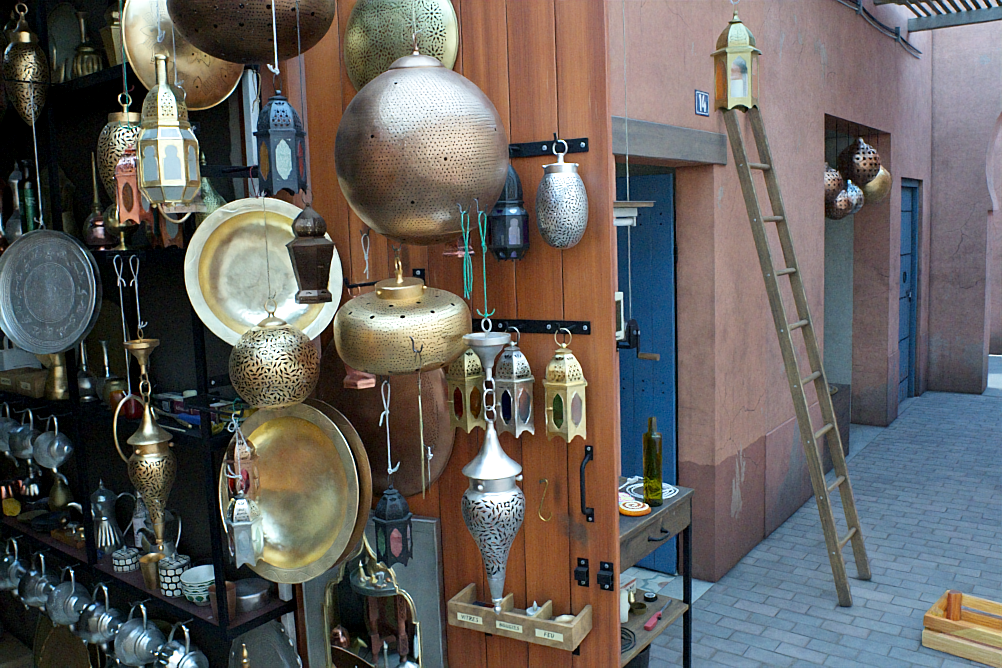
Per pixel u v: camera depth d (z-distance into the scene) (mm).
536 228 1742
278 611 2149
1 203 2711
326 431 1818
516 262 1774
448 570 1957
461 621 1823
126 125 1873
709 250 4022
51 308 2171
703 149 3828
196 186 1624
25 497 2996
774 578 4241
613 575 1759
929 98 8069
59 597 2451
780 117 4666
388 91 1393
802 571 4298
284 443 1952
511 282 1785
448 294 1532
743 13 4181
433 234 1465
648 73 3401
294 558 1872
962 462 6014
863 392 7195
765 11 4424
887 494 5413
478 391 1857
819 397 4186
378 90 1404
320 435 1898
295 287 1975
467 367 1754
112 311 2615
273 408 1713
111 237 2321
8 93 2168
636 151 3323
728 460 4270
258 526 1822
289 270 1975
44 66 2238
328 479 1901
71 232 2489
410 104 1373
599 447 1738
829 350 7334
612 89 3177
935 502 5216
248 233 1924
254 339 1679
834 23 5435
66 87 2204
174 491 2519
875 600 3935
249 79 2018
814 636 3619
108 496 2557
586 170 1675
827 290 7284
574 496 1779
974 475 5704
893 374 7191
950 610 3618
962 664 3314
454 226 1463
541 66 1691
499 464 1452
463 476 1904
